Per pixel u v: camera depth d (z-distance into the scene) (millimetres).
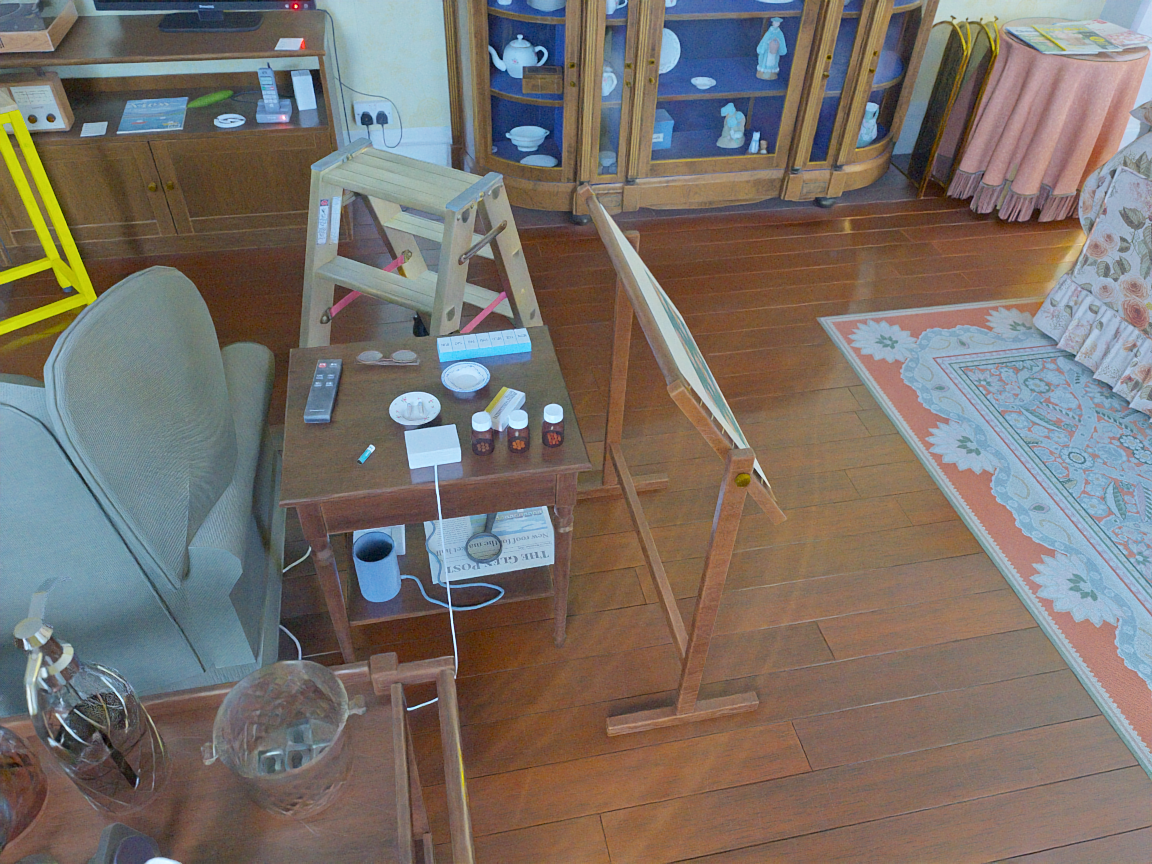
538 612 2028
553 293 3064
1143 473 2448
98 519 1158
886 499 2345
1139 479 2429
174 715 1060
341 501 1496
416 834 1381
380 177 2052
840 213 3594
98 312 1065
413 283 2115
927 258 3336
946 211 3639
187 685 1514
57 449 1038
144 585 1302
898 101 3623
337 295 3011
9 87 2743
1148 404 2607
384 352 1753
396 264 2451
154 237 3128
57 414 991
